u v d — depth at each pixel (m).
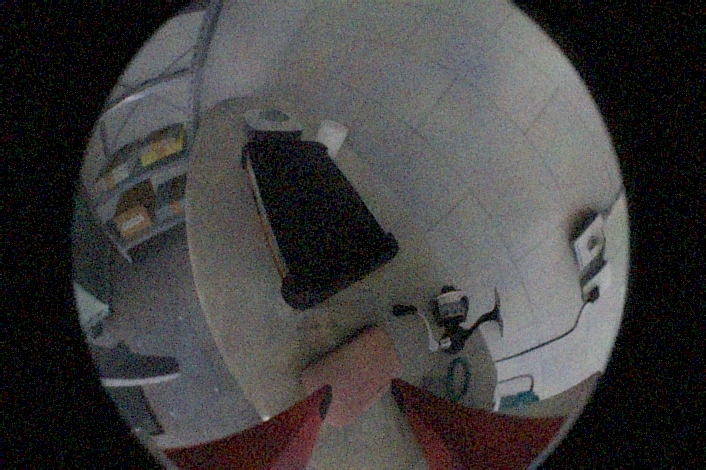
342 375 0.104
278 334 0.122
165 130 0.330
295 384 0.105
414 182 0.405
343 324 0.155
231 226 0.147
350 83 0.409
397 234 0.276
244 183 0.181
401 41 0.229
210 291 0.108
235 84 0.536
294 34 0.435
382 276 0.212
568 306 0.121
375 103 0.388
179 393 0.294
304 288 0.121
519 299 0.255
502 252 0.280
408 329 0.187
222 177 0.167
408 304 0.208
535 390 0.157
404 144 0.384
